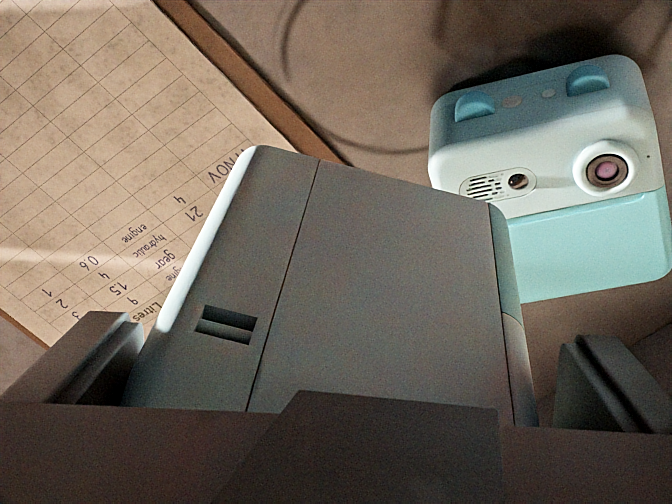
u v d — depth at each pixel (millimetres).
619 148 415
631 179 423
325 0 449
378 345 133
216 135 495
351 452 57
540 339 563
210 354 122
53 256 555
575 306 546
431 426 64
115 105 490
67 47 472
